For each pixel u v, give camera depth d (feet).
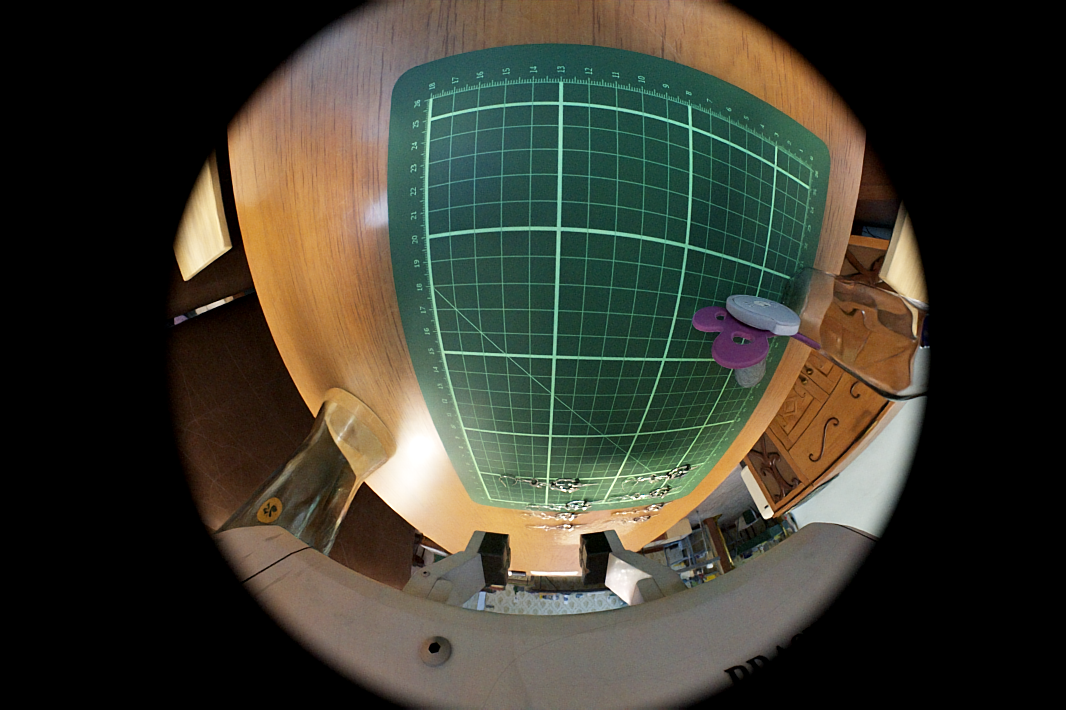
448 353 0.316
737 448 0.442
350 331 0.315
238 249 0.465
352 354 0.339
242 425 0.485
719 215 0.204
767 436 2.913
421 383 0.347
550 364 0.316
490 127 0.176
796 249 0.199
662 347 0.297
